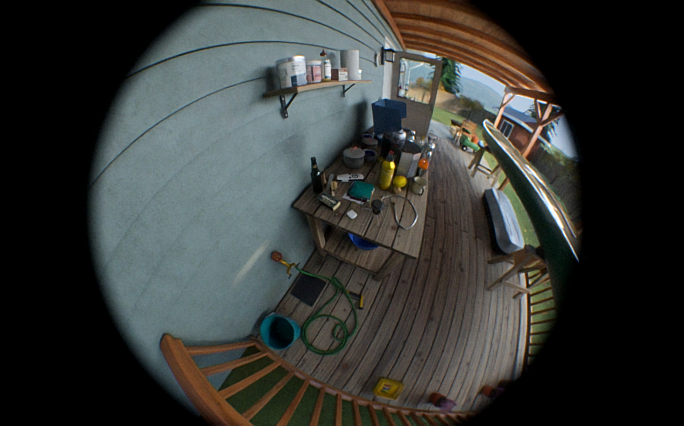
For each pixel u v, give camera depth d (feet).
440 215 5.420
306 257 4.389
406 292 3.713
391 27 2.955
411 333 2.876
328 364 2.513
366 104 4.316
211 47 0.479
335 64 2.057
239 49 0.714
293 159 2.383
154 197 0.667
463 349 2.056
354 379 2.170
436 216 5.402
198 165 1.035
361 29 1.965
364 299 3.725
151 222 0.662
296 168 2.595
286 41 1.025
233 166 1.431
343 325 3.270
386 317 3.313
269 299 3.107
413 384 1.778
